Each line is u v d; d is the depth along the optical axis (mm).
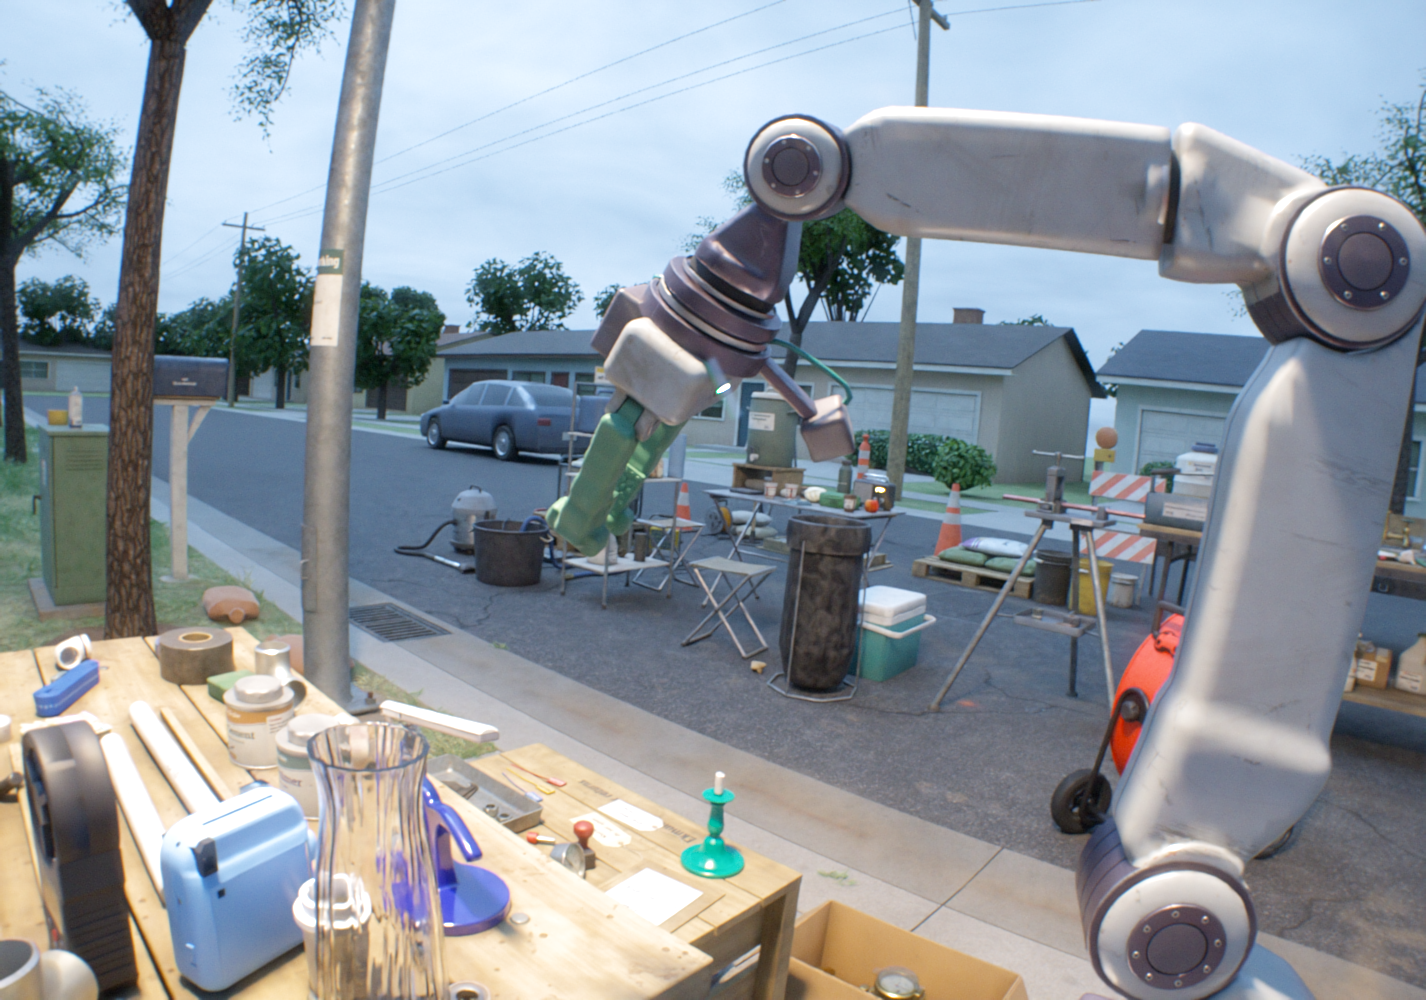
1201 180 295
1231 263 297
